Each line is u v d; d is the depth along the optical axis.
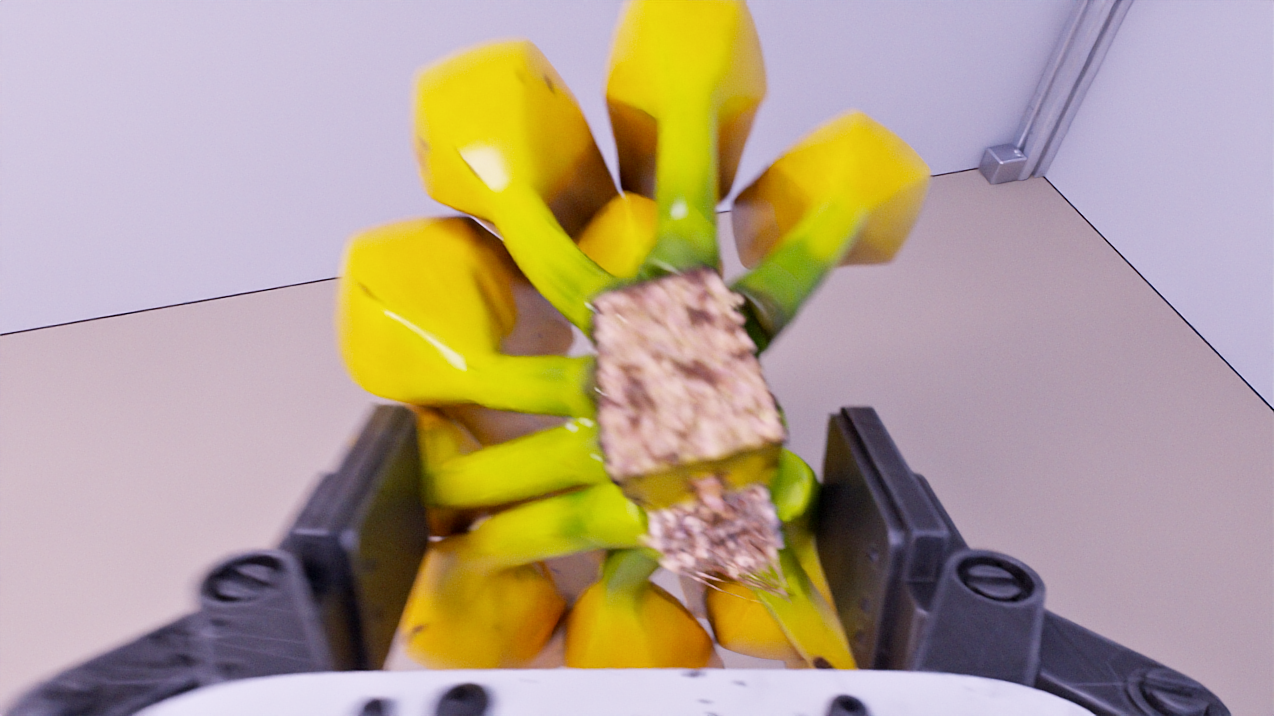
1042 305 0.683
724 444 0.106
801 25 0.626
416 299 0.142
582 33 0.580
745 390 0.108
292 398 0.599
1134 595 0.516
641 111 0.148
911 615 0.107
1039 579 0.102
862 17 0.636
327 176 0.608
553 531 0.129
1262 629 0.504
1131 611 0.509
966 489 0.564
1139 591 0.518
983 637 0.093
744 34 0.145
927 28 0.661
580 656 0.158
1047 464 0.579
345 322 0.149
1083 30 0.681
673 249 0.119
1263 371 0.619
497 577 0.148
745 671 0.079
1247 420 0.610
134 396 0.596
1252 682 0.483
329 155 0.595
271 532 0.528
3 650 0.475
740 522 0.119
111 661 0.095
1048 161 0.782
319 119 0.572
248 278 0.657
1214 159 0.622
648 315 0.114
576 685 0.076
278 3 0.508
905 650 0.109
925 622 0.105
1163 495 0.565
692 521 0.118
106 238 0.595
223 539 0.524
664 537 0.118
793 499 0.128
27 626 0.484
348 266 0.148
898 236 0.155
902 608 0.111
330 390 0.605
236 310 0.654
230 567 0.104
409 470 0.136
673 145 0.129
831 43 0.646
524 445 0.130
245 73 0.534
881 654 0.117
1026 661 0.089
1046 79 0.731
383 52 0.549
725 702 0.074
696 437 0.107
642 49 0.143
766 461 0.112
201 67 0.523
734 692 0.076
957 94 0.725
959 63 0.698
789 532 0.151
